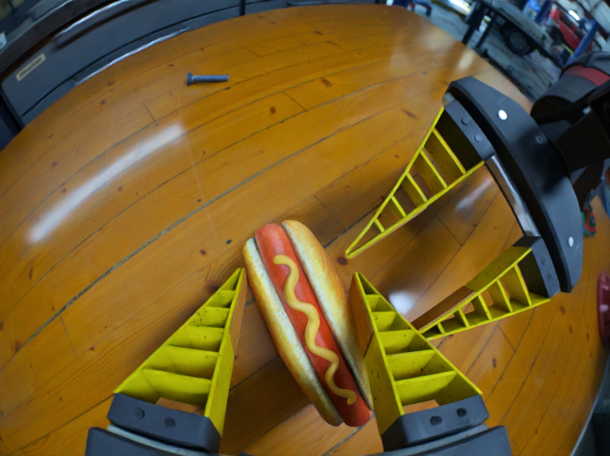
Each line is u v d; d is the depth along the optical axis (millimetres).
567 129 94
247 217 272
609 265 355
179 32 470
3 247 198
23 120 317
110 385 178
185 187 277
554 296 284
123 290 221
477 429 68
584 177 106
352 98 377
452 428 65
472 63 579
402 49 503
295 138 324
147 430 59
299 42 442
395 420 76
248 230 266
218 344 114
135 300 220
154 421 63
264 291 149
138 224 251
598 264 342
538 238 112
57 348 177
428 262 277
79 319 198
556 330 259
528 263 121
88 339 192
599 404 649
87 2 236
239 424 188
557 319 267
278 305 150
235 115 330
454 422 67
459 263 282
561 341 251
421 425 69
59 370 167
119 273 227
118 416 60
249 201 279
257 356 218
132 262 234
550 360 237
